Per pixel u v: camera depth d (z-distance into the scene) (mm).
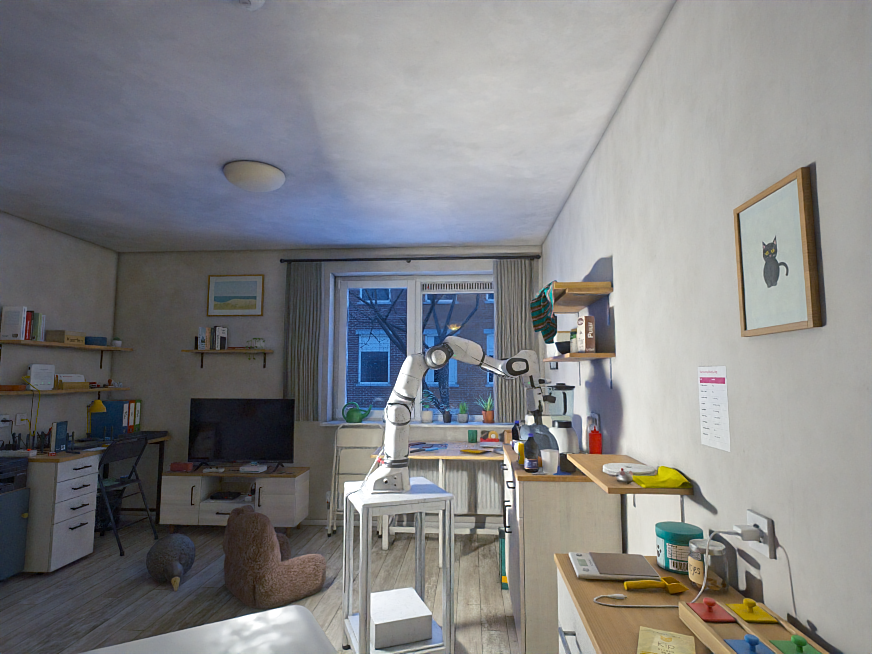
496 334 4207
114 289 4568
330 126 2274
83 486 3375
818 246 901
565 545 2054
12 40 1691
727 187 1217
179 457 4393
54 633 2463
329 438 4316
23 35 1666
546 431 2350
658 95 1657
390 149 2506
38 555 3164
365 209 3415
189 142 2432
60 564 3227
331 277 4496
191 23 1608
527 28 1630
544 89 1978
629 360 1975
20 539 3105
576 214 2940
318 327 4339
